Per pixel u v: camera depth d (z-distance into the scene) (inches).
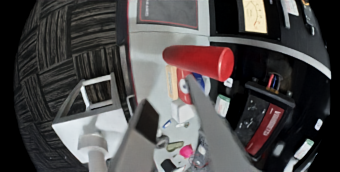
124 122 16.01
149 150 2.10
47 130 18.61
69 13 17.29
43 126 16.49
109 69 37.73
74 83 29.19
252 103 9.91
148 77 11.77
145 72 11.36
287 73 6.22
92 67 32.89
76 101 31.24
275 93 7.35
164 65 12.49
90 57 31.13
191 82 2.33
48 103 20.22
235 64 12.93
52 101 22.05
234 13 10.06
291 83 5.82
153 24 9.84
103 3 25.38
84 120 11.45
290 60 5.46
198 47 6.39
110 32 32.74
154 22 9.73
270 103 7.67
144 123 2.41
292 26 3.56
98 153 10.50
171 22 10.83
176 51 7.93
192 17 12.19
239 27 10.09
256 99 9.36
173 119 16.70
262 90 8.53
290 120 5.82
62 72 24.15
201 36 14.46
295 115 5.11
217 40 13.95
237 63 12.60
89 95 34.92
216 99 17.58
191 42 13.72
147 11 8.80
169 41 11.77
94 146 10.64
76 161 32.27
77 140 10.82
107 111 13.84
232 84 14.15
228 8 10.45
